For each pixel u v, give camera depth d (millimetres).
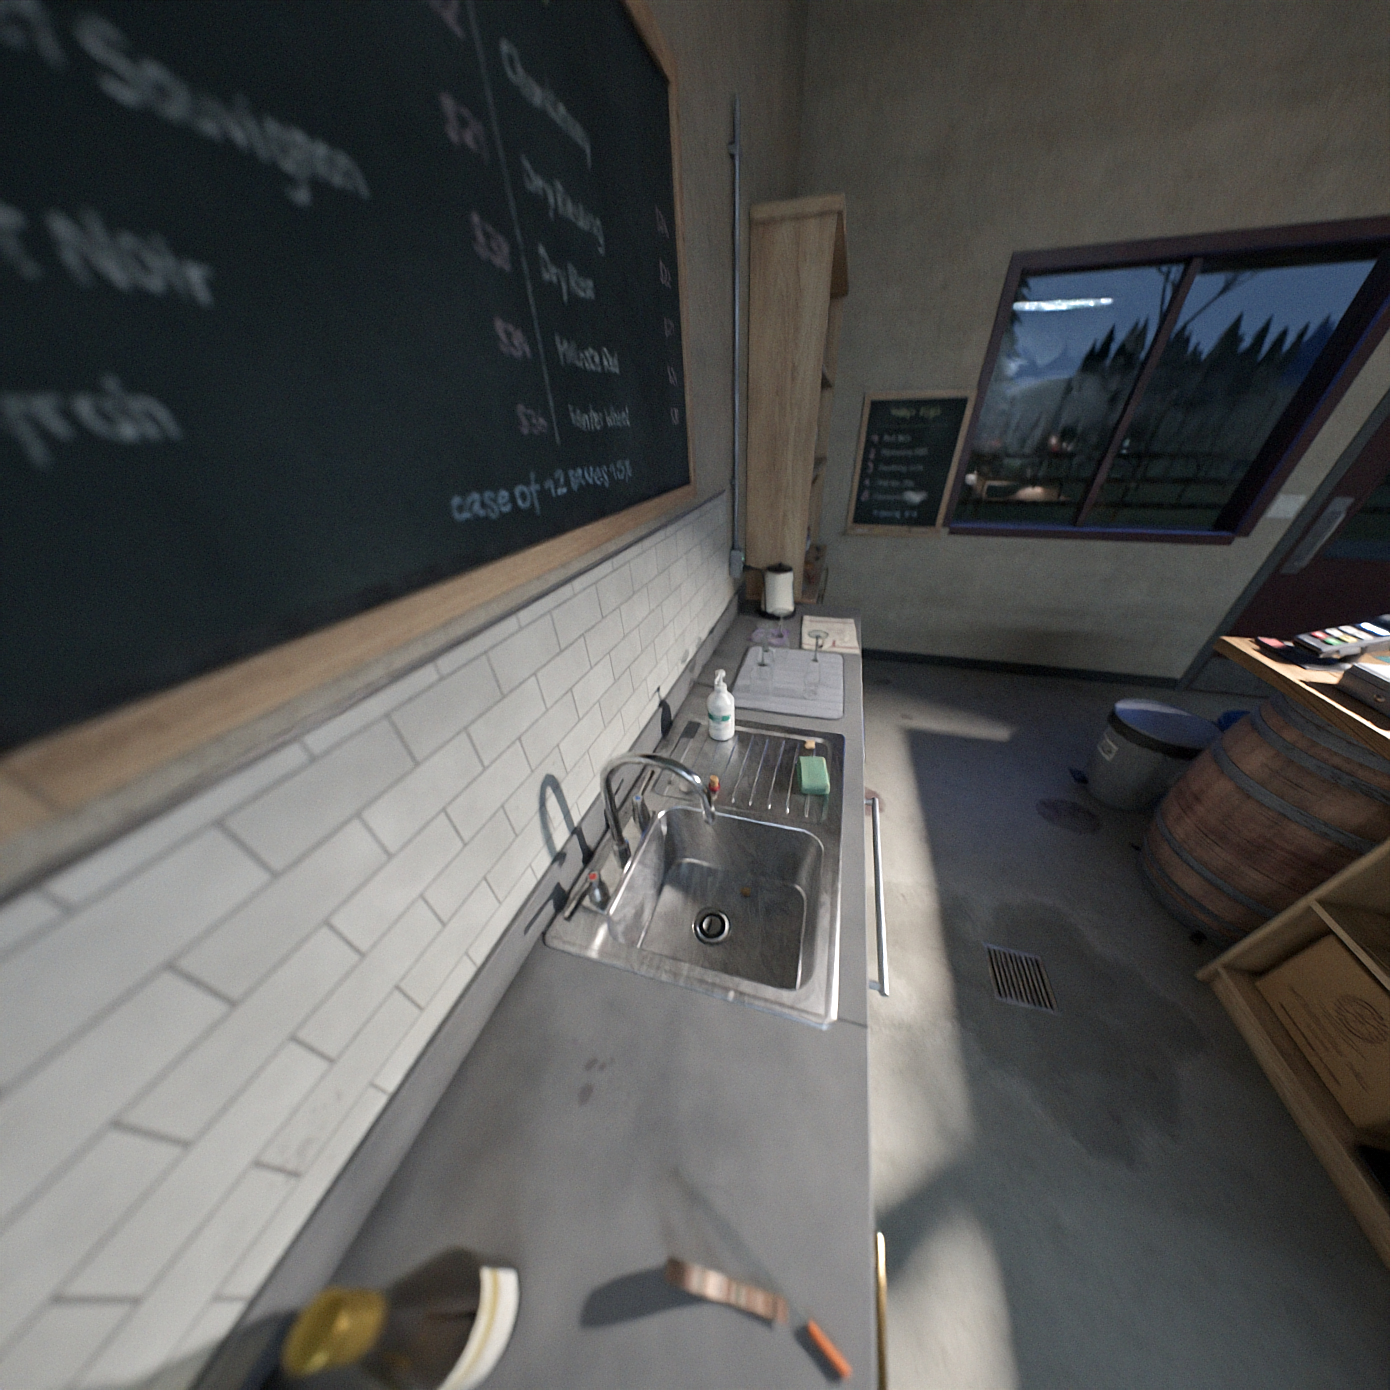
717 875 1060
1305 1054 1207
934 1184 1099
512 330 525
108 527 255
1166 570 2641
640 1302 439
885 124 1967
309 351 336
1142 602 2770
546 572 673
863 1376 403
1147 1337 911
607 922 771
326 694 395
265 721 354
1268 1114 1196
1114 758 2047
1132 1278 974
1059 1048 1329
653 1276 452
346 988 441
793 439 1764
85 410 242
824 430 2660
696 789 690
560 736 754
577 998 672
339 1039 441
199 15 262
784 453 1801
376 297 377
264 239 303
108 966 283
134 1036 299
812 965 720
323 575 366
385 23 356
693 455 1160
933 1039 1354
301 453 340
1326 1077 1155
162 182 257
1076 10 1691
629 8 649
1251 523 2407
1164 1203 1065
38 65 216
